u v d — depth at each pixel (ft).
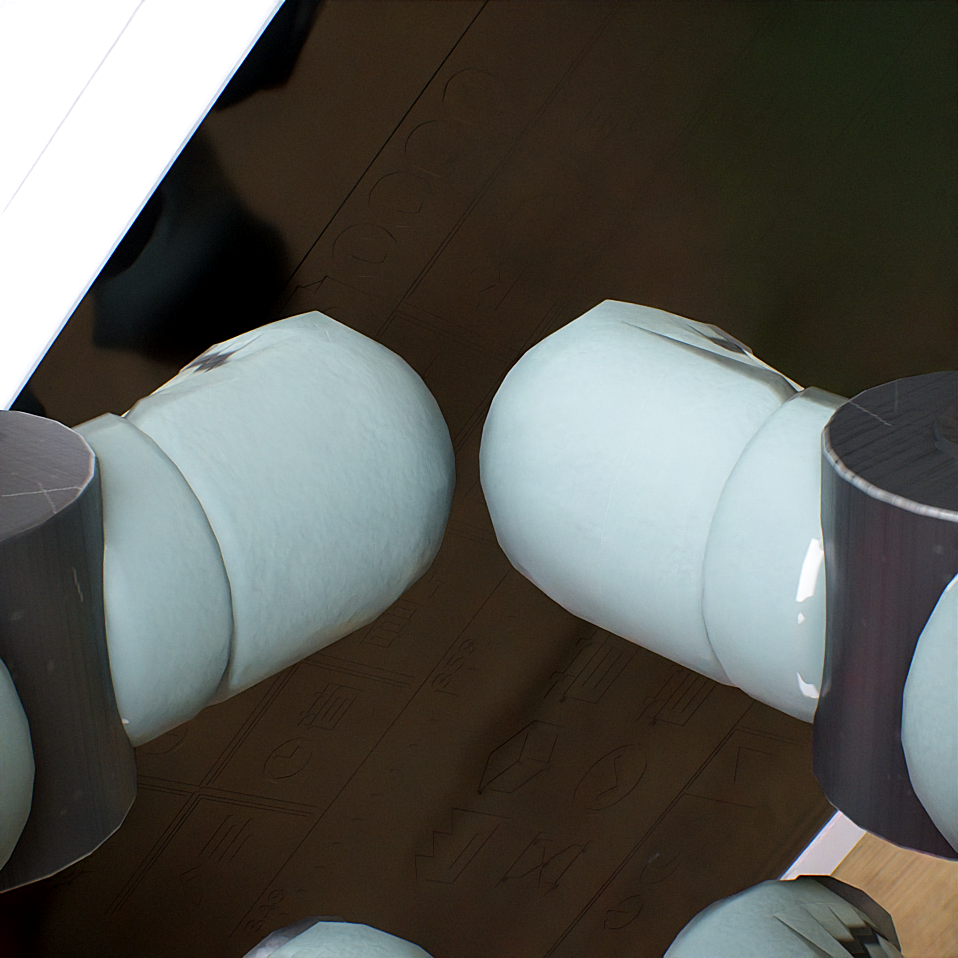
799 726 0.636
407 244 0.433
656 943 0.672
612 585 0.341
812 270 0.509
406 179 0.422
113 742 0.319
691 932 0.423
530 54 0.420
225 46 0.381
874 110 0.486
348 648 0.500
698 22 0.439
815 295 0.515
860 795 0.314
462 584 0.509
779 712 0.625
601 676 0.564
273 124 0.397
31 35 0.418
